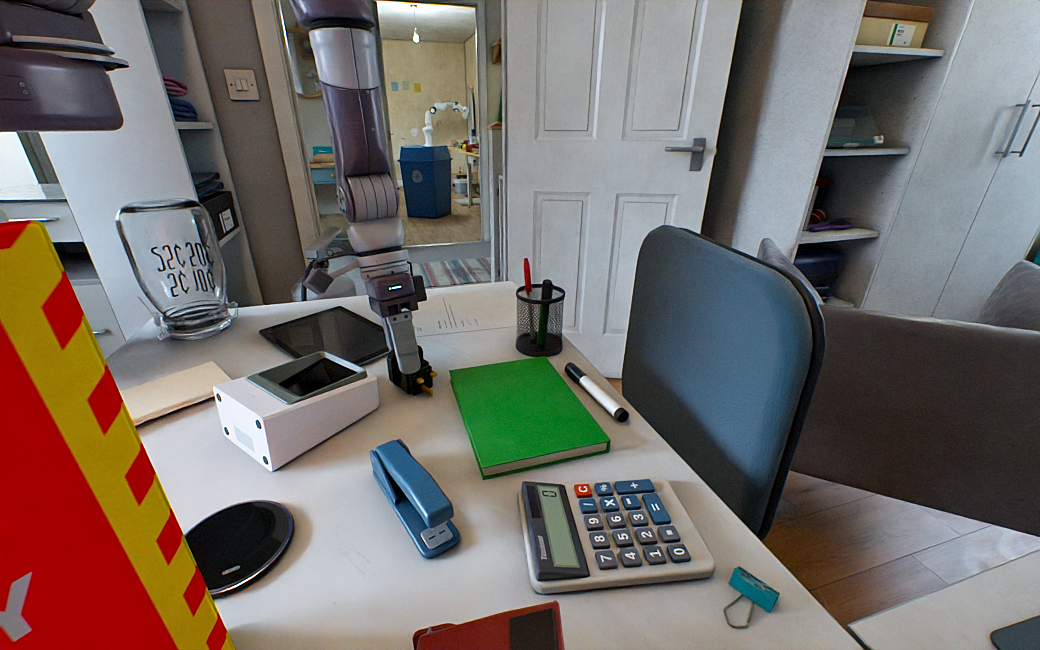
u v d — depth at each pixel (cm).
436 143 845.9
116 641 22.6
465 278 338.4
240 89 141.3
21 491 18.3
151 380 65.1
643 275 75.5
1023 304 108.9
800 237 161.5
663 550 37.3
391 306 56.7
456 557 38.2
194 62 133.8
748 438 50.3
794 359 44.1
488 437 50.2
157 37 129.1
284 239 164.4
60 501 19.4
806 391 46.4
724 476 55.4
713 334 56.0
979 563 118.2
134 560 22.5
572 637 32.2
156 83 105.6
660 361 71.1
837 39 134.0
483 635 26.4
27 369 17.6
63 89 48.7
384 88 376.1
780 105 155.0
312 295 137.1
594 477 46.9
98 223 113.5
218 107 142.8
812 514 133.2
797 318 43.9
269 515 41.5
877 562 118.5
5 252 16.4
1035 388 81.9
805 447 104.5
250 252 160.3
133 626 23.2
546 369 64.1
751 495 51.3
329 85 48.7
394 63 773.6
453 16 603.7
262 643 31.9
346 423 54.0
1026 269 120.4
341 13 45.4
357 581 36.2
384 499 44.2
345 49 47.1
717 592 35.3
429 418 56.4
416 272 352.6
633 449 50.9
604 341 197.0
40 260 17.2
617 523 39.3
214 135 142.5
